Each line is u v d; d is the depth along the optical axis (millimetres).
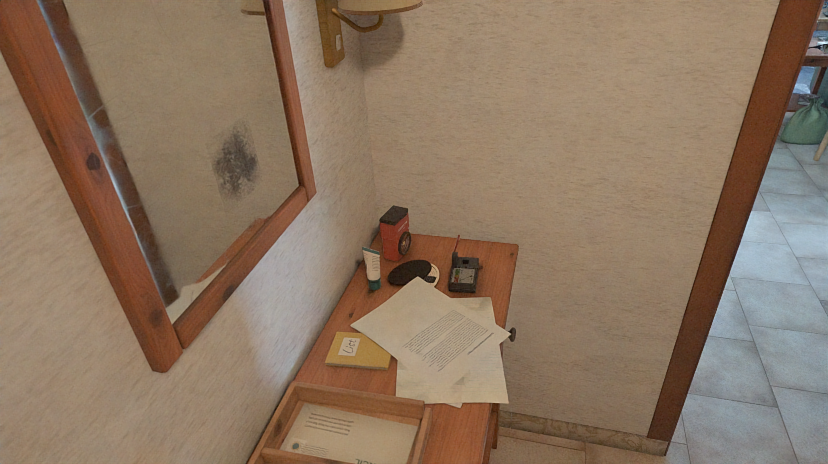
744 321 2250
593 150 1252
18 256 493
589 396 1701
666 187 1256
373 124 1365
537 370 1697
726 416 1868
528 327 1607
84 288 568
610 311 1496
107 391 613
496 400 981
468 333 1123
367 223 1437
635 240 1354
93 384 593
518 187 1357
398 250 1334
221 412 845
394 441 908
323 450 901
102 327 597
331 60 1071
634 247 1365
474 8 1147
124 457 650
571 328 1566
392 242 1322
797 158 3448
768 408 1887
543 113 1235
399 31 1216
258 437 970
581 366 1639
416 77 1266
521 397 1786
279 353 1017
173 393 727
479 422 942
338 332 1141
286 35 876
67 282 547
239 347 877
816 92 3829
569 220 1371
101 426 610
